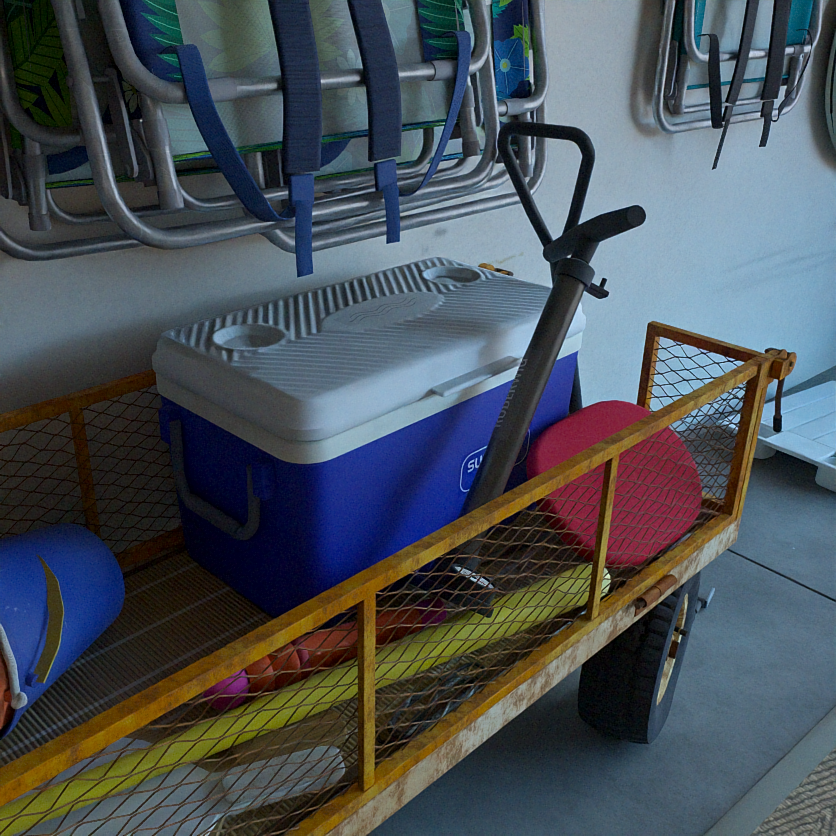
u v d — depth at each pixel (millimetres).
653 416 1121
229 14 957
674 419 1142
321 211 1051
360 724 878
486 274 1398
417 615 1132
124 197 1198
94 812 872
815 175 2436
